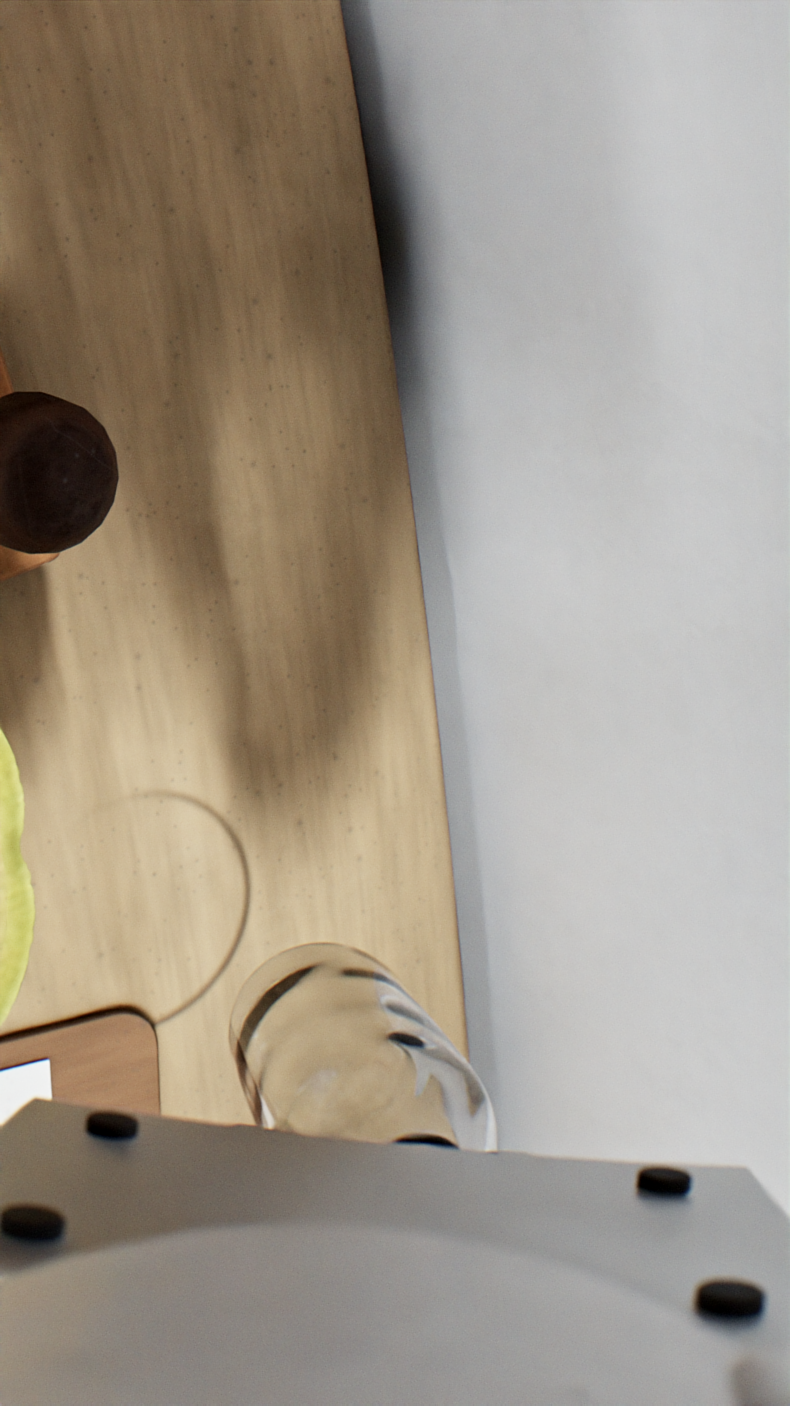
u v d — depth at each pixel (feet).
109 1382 0.207
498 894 1.362
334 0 1.310
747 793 1.048
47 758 1.195
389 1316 0.226
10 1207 0.410
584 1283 0.254
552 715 1.259
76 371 1.213
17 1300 0.266
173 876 1.233
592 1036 1.247
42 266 1.205
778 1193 1.035
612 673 1.180
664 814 1.137
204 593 1.249
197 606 1.247
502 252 1.242
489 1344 0.216
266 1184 0.467
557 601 1.236
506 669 1.313
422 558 1.414
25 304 1.199
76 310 1.214
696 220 1.034
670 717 1.121
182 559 1.243
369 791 1.305
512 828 1.331
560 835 1.265
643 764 1.155
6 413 0.967
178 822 1.236
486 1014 1.401
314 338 1.293
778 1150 1.034
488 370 1.283
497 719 1.334
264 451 1.273
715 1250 0.398
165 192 1.245
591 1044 1.249
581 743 1.226
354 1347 0.213
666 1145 1.160
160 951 1.228
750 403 1.009
